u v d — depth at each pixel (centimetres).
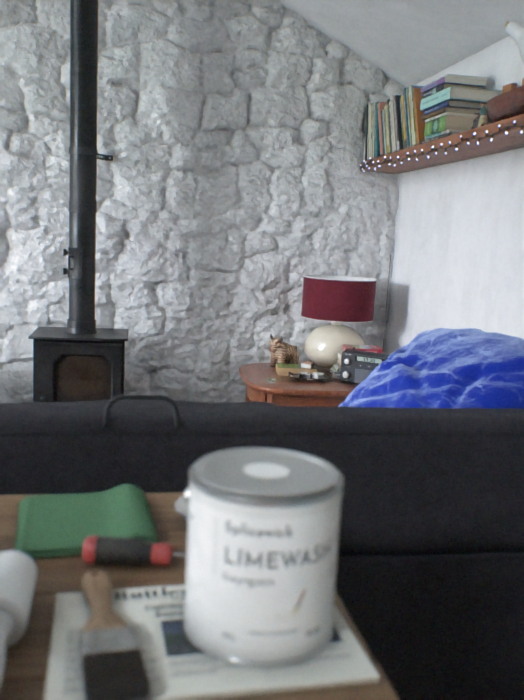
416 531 129.8
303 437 123.6
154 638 68.2
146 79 370.3
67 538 87.3
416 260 375.9
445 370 166.9
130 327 390.5
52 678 61.4
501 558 130.5
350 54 386.7
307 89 390.9
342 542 127.3
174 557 84.8
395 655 129.7
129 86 371.8
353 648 68.2
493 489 131.2
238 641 64.4
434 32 319.1
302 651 65.6
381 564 126.3
